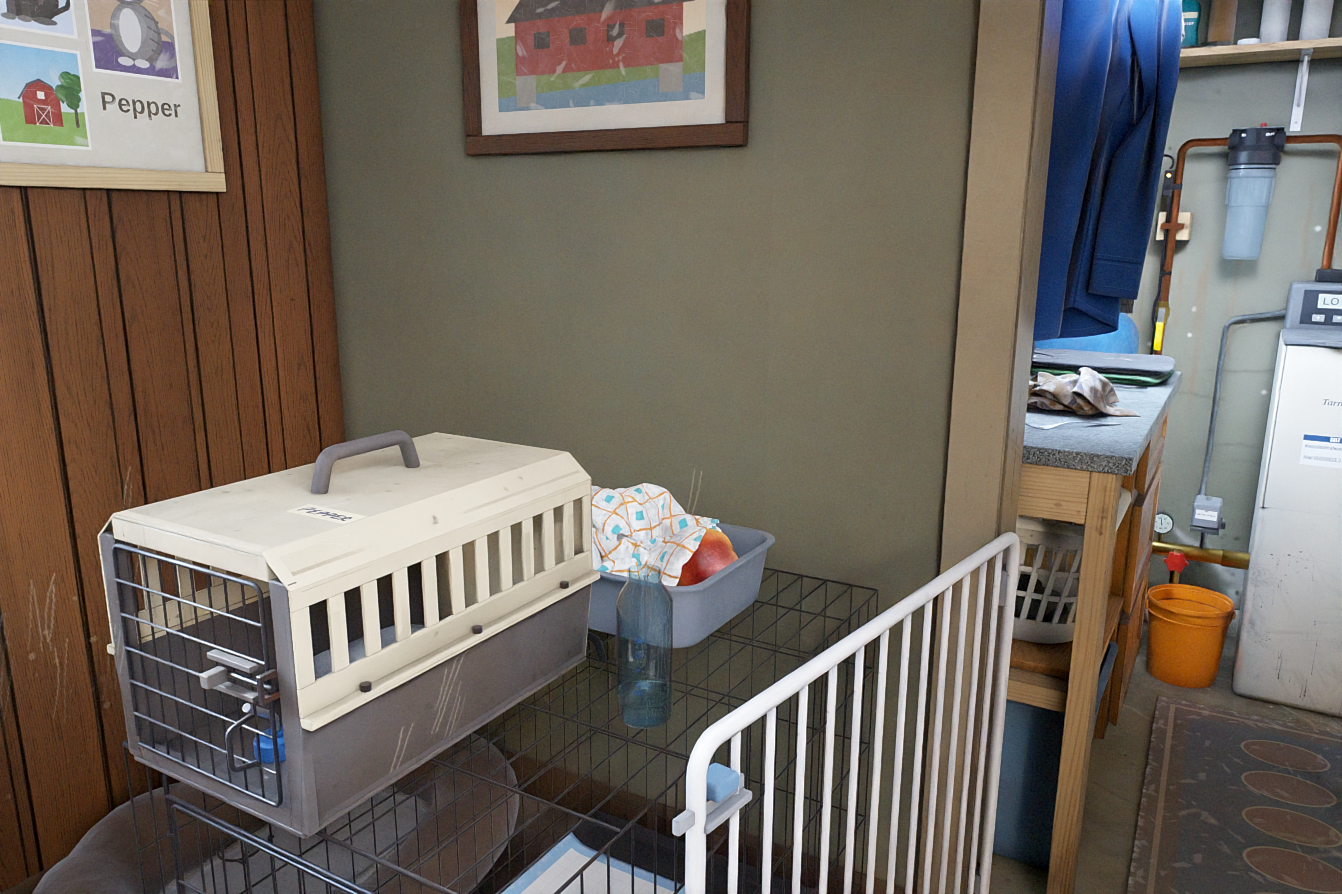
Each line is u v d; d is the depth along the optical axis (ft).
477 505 3.565
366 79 6.480
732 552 4.766
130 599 3.348
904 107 4.753
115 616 3.363
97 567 5.783
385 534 3.204
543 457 4.036
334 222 6.893
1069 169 5.342
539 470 3.927
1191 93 9.009
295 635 2.870
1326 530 7.873
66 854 5.831
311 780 3.006
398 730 3.324
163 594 3.146
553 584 3.958
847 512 5.327
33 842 5.655
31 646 5.512
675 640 4.437
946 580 4.231
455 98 6.134
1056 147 5.398
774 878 5.897
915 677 5.314
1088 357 7.885
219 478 6.409
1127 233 5.231
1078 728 5.424
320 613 4.156
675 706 6.193
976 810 5.108
